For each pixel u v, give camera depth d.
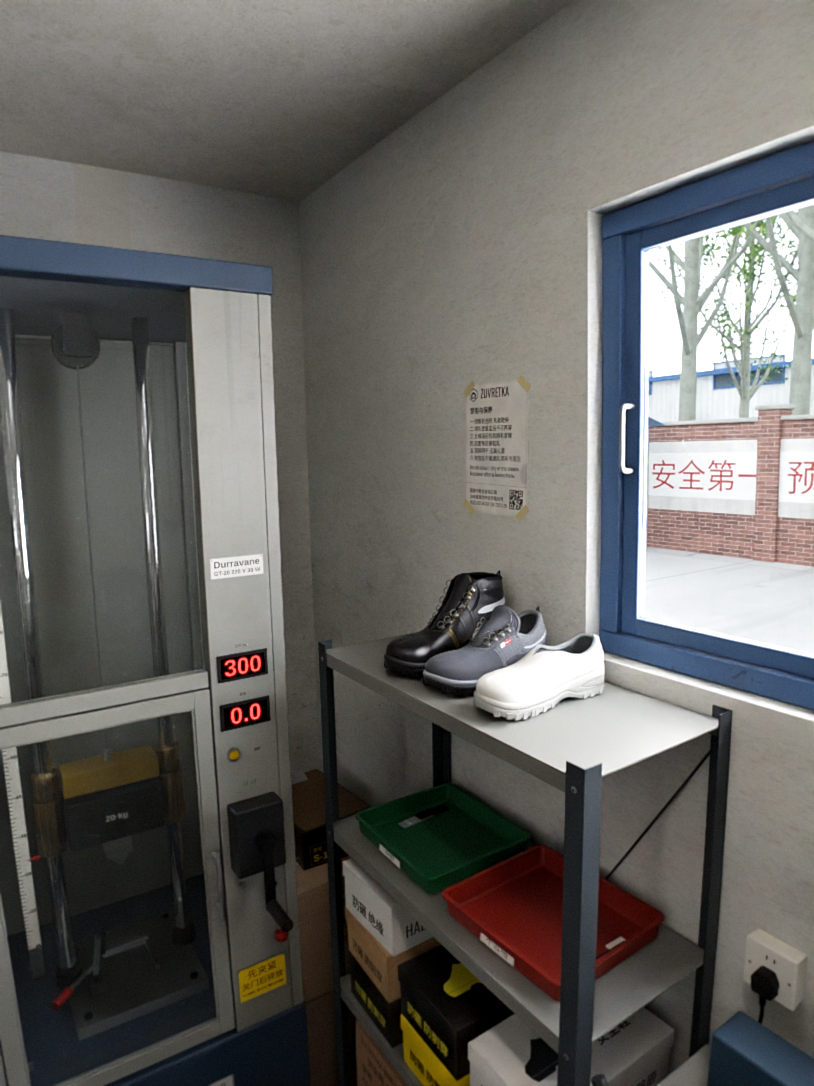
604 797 1.344
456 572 1.694
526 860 1.406
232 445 1.444
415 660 1.337
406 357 1.798
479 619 1.435
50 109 1.570
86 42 1.314
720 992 1.147
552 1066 1.147
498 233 1.464
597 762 0.967
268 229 2.201
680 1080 0.978
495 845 1.508
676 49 1.069
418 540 1.823
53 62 1.376
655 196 1.173
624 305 1.264
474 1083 1.201
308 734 2.449
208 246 2.102
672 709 1.157
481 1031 1.264
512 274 1.439
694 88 1.052
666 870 1.229
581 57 1.231
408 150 1.711
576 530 1.352
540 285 1.375
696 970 1.178
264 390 1.472
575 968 0.945
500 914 1.274
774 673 1.069
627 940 1.133
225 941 1.533
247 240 2.167
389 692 1.324
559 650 1.266
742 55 0.980
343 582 2.204
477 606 1.430
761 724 1.056
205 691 1.459
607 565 1.339
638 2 1.117
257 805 1.498
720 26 1.003
